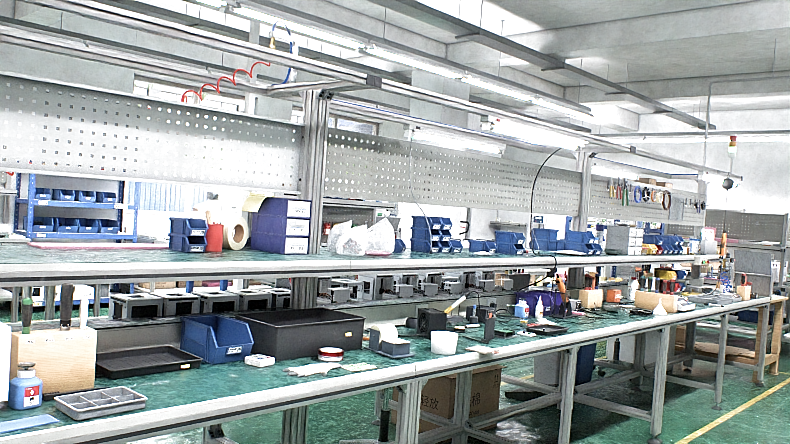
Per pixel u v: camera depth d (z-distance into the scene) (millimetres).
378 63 8598
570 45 6754
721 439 4376
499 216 13763
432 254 3342
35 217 7270
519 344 2969
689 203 6040
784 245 7888
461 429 3734
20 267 1804
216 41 2134
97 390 1767
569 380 3322
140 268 2054
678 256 5288
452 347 2656
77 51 2437
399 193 3271
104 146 2264
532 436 4191
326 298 3307
